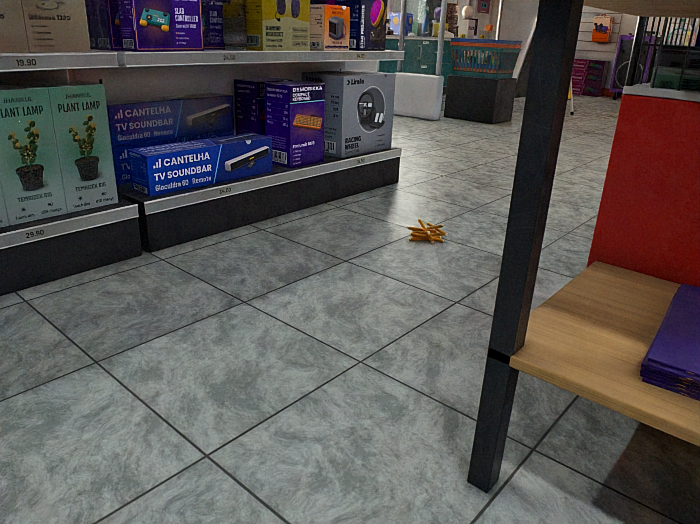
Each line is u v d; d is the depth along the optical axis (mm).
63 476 717
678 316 676
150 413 845
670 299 786
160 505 681
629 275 863
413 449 792
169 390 900
